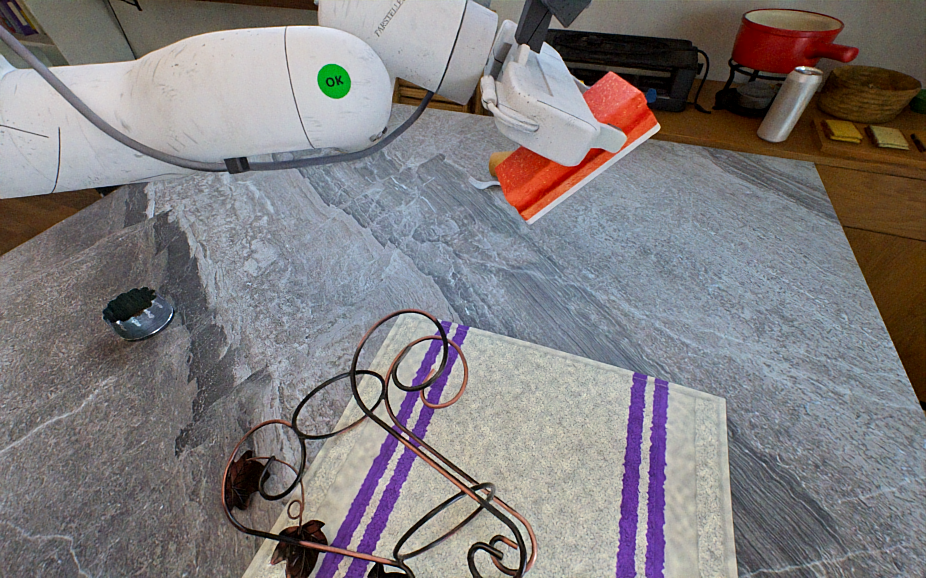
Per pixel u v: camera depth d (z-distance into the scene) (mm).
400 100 1599
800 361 482
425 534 362
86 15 1948
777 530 361
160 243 668
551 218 690
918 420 429
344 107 254
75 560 358
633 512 371
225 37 236
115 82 264
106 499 393
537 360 488
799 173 771
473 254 630
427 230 675
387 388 438
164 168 292
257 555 354
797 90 868
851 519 366
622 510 372
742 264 601
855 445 412
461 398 455
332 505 381
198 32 1917
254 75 238
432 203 730
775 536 358
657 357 491
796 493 382
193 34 1938
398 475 398
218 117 243
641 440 417
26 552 363
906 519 365
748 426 428
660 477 391
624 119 347
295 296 576
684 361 486
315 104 249
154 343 524
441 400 454
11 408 463
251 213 721
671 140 1012
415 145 886
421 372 480
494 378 472
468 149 868
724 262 605
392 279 596
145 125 264
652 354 494
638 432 423
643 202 717
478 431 428
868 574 338
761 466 400
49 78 244
